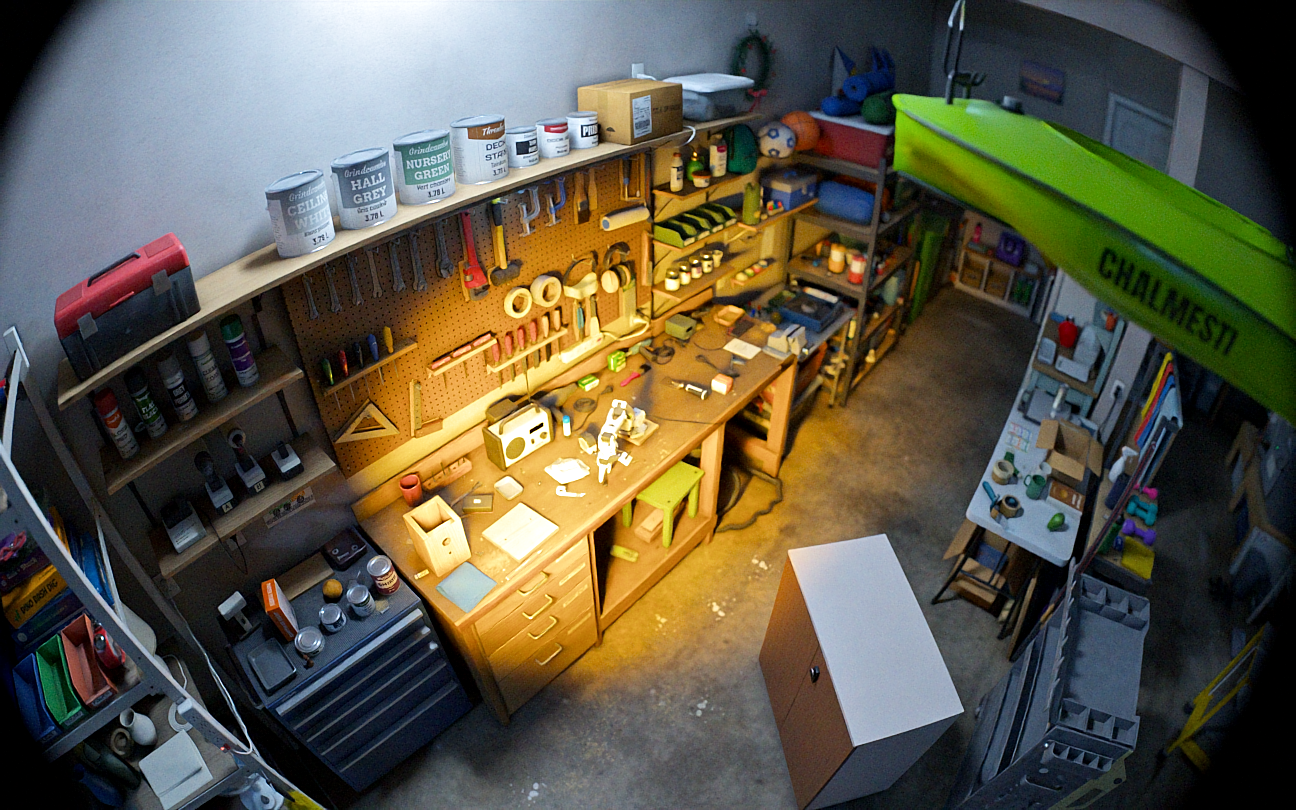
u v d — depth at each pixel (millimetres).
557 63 2045
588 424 2605
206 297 1300
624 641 2792
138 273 1061
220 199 1361
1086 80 3921
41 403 1027
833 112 3256
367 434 2012
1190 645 2253
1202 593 2513
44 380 1073
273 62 1294
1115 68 3625
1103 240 660
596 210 2472
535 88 2029
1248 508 2620
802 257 4044
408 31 1563
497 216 2066
